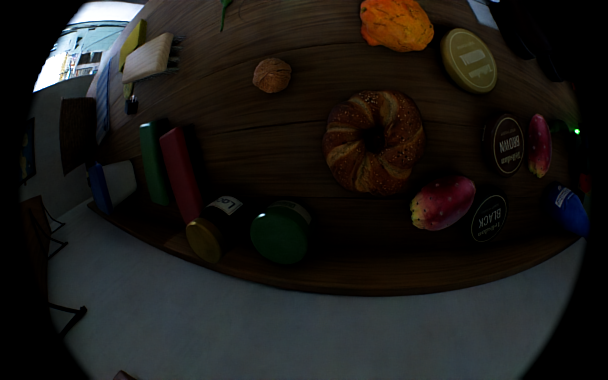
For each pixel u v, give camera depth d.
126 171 0.313
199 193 0.251
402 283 0.175
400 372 0.092
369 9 0.122
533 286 0.081
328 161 0.193
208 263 0.239
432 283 0.162
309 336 0.150
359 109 0.163
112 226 0.375
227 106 0.224
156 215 0.362
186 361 0.104
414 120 0.148
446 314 0.133
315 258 0.239
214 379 0.093
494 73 0.100
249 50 0.191
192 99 0.233
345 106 0.167
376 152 0.181
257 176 0.248
